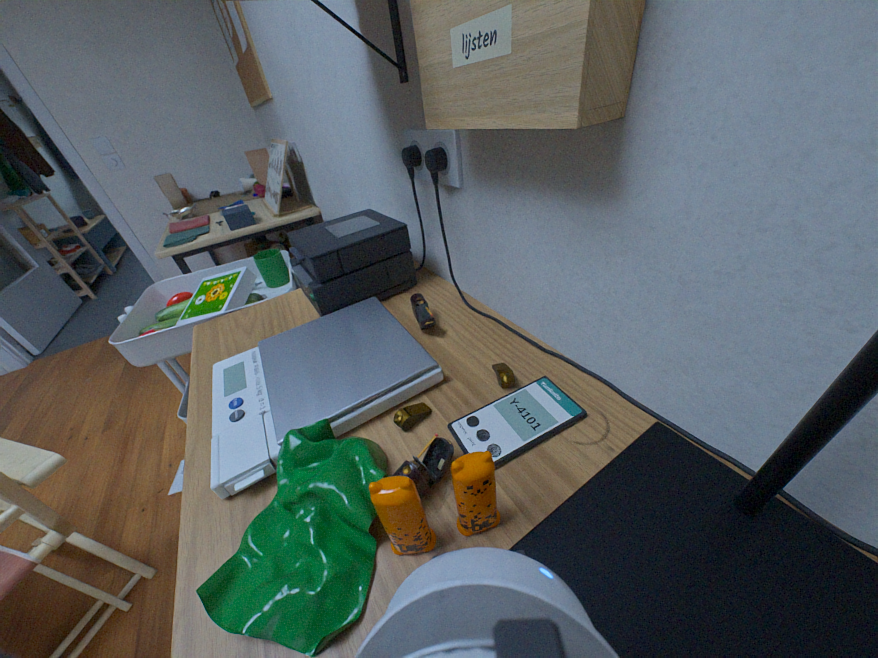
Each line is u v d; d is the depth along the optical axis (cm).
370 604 26.3
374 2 52.7
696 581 24.0
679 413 35.2
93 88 176.9
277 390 42.8
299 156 149.2
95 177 191.9
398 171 69.6
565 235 38.7
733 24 20.8
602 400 39.6
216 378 48.0
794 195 21.5
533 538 27.6
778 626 21.7
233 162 222.8
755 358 27.1
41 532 117.7
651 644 21.7
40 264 257.2
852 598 22.3
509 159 41.4
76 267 319.9
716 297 27.7
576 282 40.1
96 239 337.6
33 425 165.1
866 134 18.2
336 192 119.5
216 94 203.5
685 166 25.9
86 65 172.3
